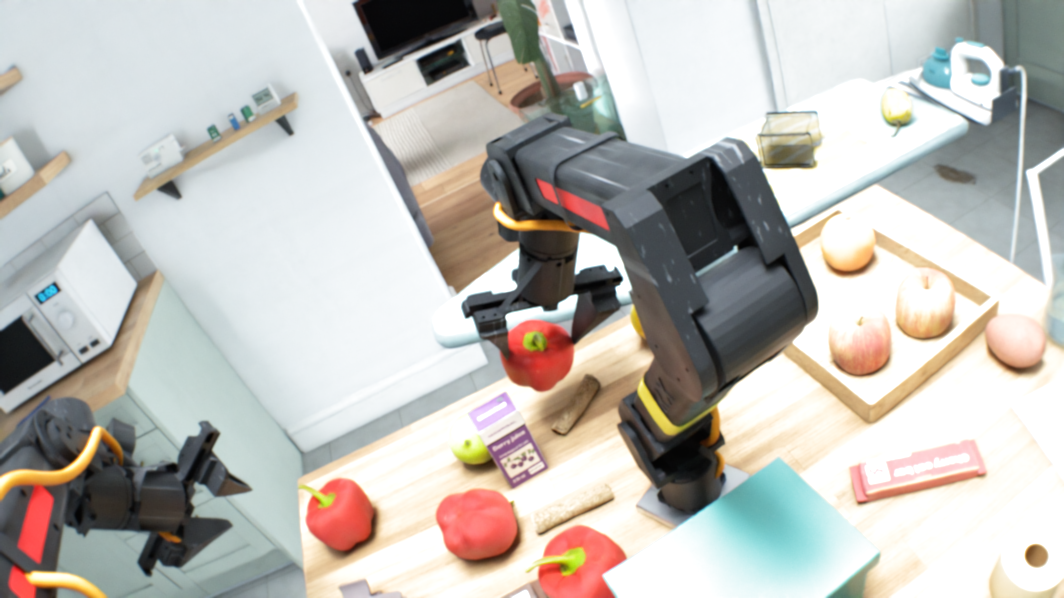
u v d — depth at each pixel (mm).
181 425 1571
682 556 507
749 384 737
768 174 1123
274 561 1917
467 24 5593
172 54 1559
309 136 1815
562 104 3258
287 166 1838
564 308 1028
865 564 438
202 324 1991
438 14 5266
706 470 587
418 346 2298
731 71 2127
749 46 2097
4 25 1319
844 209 865
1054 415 527
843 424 644
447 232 3335
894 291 751
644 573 507
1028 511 476
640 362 830
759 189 322
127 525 456
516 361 708
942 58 1098
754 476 541
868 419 627
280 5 1598
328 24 5323
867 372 666
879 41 2244
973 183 2204
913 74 1193
